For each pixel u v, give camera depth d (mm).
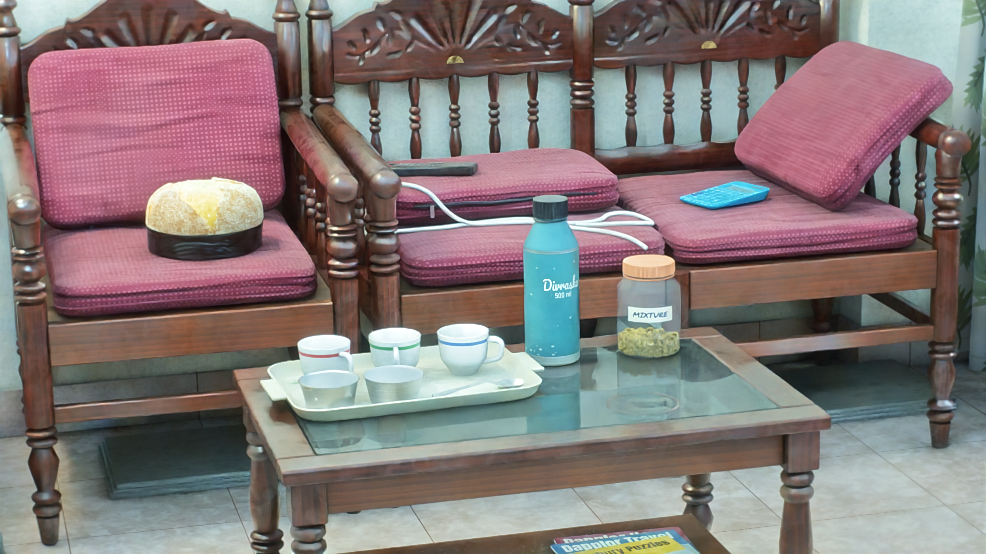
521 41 4350
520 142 4463
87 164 4038
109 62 4081
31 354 3650
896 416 4344
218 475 4015
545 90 4450
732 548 3671
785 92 4387
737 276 3953
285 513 3880
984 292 4411
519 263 3859
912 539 3693
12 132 4040
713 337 3339
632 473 2929
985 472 4011
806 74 4384
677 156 4493
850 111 4131
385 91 4366
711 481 3997
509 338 4560
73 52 4077
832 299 4649
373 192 3717
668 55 4435
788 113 4314
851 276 4011
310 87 4271
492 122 4379
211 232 3791
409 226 4027
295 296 3765
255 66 4136
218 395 3760
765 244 3968
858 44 4362
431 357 3238
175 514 3885
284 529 3802
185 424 4389
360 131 4373
